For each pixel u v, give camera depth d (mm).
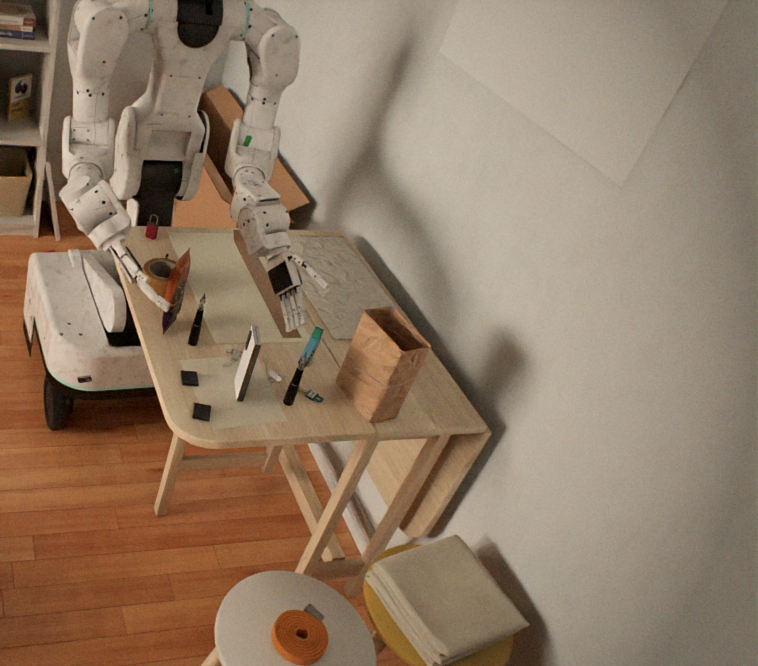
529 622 1655
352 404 1679
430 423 1672
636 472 1398
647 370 1376
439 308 1962
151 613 2028
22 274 3123
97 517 2244
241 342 1783
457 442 1801
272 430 1575
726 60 1225
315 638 1509
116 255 1654
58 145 3466
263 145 2023
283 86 1959
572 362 1545
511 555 1711
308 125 2642
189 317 1832
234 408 1608
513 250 1705
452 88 1901
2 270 3121
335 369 1765
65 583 2055
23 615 1961
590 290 1500
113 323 2244
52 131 3417
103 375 2289
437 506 1873
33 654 1883
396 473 2043
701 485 1274
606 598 1460
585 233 1511
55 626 1952
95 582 2073
